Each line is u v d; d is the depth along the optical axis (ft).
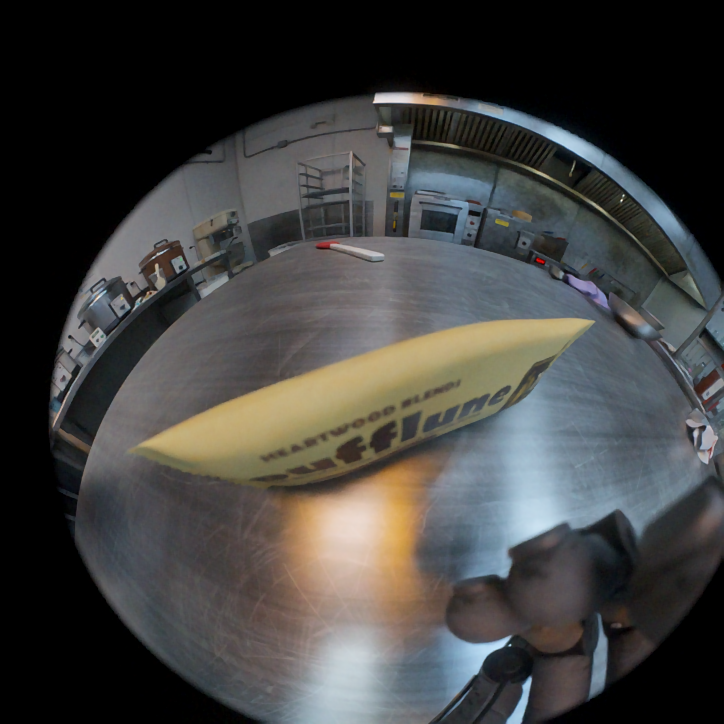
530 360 0.166
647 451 0.309
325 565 0.191
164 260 1.257
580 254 4.507
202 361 0.366
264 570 0.172
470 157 2.019
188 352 0.392
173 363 0.366
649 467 0.281
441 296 0.576
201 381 0.329
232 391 0.317
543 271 1.608
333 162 2.276
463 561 0.204
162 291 1.419
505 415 0.328
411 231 4.008
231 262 3.477
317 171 2.532
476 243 4.297
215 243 2.767
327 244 1.077
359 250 0.847
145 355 0.406
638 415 0.384
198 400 0.300
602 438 0.319
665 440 0.343
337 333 0.420
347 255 0.922
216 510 0.201
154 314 2.231
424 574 0.194
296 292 0.570
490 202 3.748
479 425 0.313
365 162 2.471
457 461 0.278
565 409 0.351
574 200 2.256
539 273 1.384
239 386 0.325
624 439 0.324
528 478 0.268
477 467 0.274
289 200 3.485
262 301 0.544
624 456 0.297
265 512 0.216
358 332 0.425
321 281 0.629
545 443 0.303
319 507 0.230
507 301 0.638
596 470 0.277
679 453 0.316
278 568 0.178
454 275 0.751
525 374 0.185
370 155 2.183
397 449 0.196
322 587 0.174
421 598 0.176
